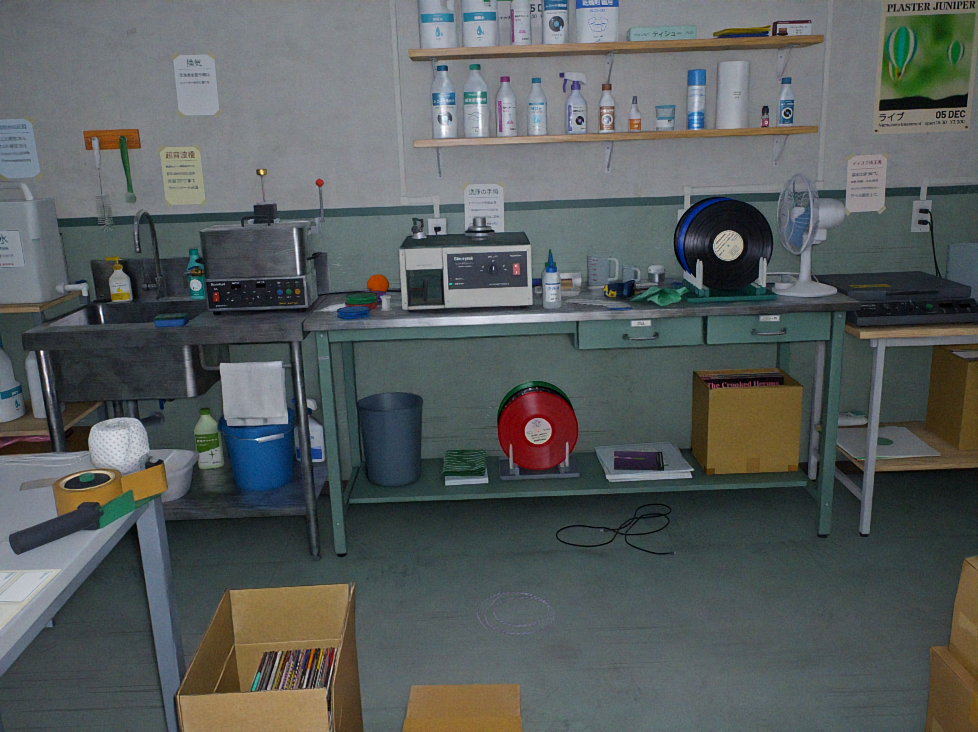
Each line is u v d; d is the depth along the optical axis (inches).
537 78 121.85
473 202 130.94
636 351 137.37
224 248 114.80
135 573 118.73
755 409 126.37
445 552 121.50
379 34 124.67
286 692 55.81
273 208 122.33
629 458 132.33
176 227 131.20
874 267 134.56
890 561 114.64
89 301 132.53
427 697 69.33
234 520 134.19
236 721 56.12
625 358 137.64
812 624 100.96
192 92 126.22
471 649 98.49
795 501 133.74
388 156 129.05
